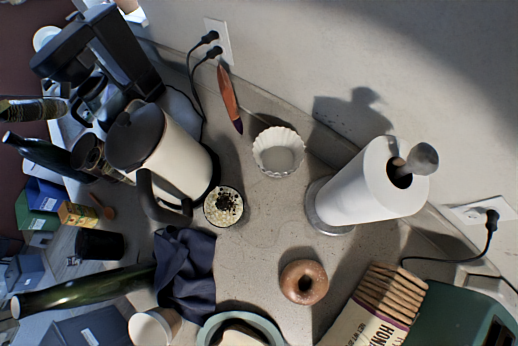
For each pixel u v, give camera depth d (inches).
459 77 4.61
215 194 11.74
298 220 15.16
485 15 2.50
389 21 5.12
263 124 18.47
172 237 13.75
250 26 10.02
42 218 39.76
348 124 12.14
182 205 13.18
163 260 12.42
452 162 7.62
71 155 11.93
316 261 13.92
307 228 14.90
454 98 5.38
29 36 21.63
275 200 15.80
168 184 10.88
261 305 12.76
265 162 16.23
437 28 3.98
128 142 8.14
